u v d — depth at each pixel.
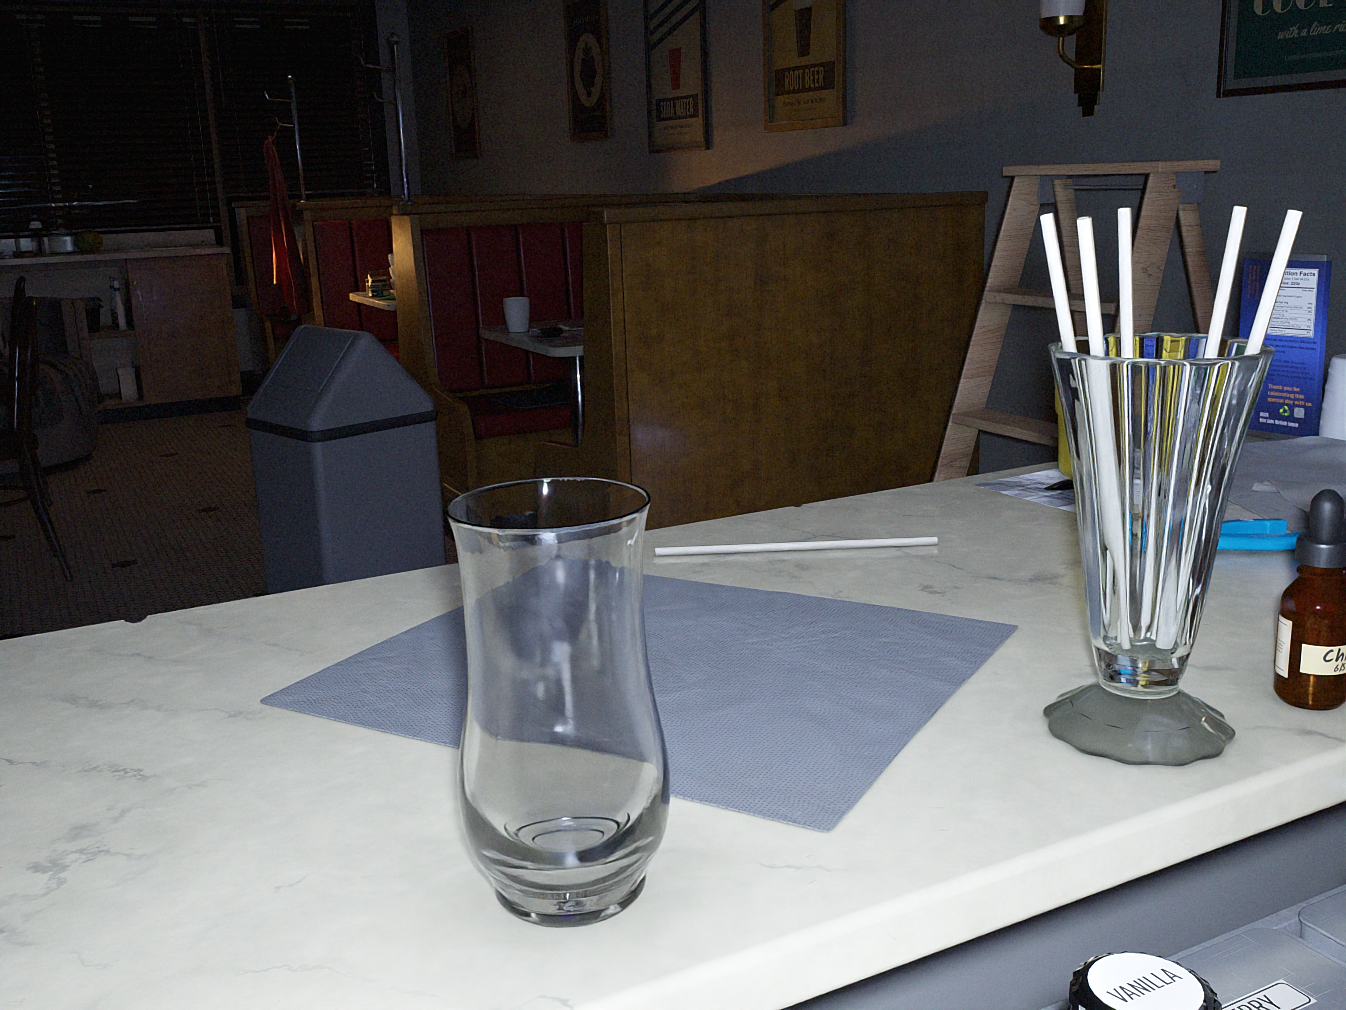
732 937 0.452
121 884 0.500
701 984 0.434
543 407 4.324
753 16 4.381
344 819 0.545
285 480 3.311
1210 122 2.822
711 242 3.133
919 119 3.688
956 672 0.676
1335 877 1.148
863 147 3.940
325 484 3.210
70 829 0.545
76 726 0.650
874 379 3.438
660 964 0.438
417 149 7.926
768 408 3.303
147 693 0.689
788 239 3.230
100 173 7.133
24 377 3.980
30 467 4.054
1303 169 2.640
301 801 0.562
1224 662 0.681
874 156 3.898
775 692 0.659
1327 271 1.138
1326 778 0.573
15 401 4.277
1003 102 3.379
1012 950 0.972
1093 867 0.513
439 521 3.471
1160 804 0.534
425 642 0.747
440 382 4.553
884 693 0.652
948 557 0.878
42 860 0.520
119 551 4.498
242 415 7.100
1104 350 0.541
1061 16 2.981
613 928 0.460
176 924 0.471
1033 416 3.445
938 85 3.596
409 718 0.642
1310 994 0.502
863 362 3.411
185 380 7.069
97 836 0.538
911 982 0.930
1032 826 0.520
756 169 4.501
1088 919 1.005
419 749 0.610
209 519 4.891
